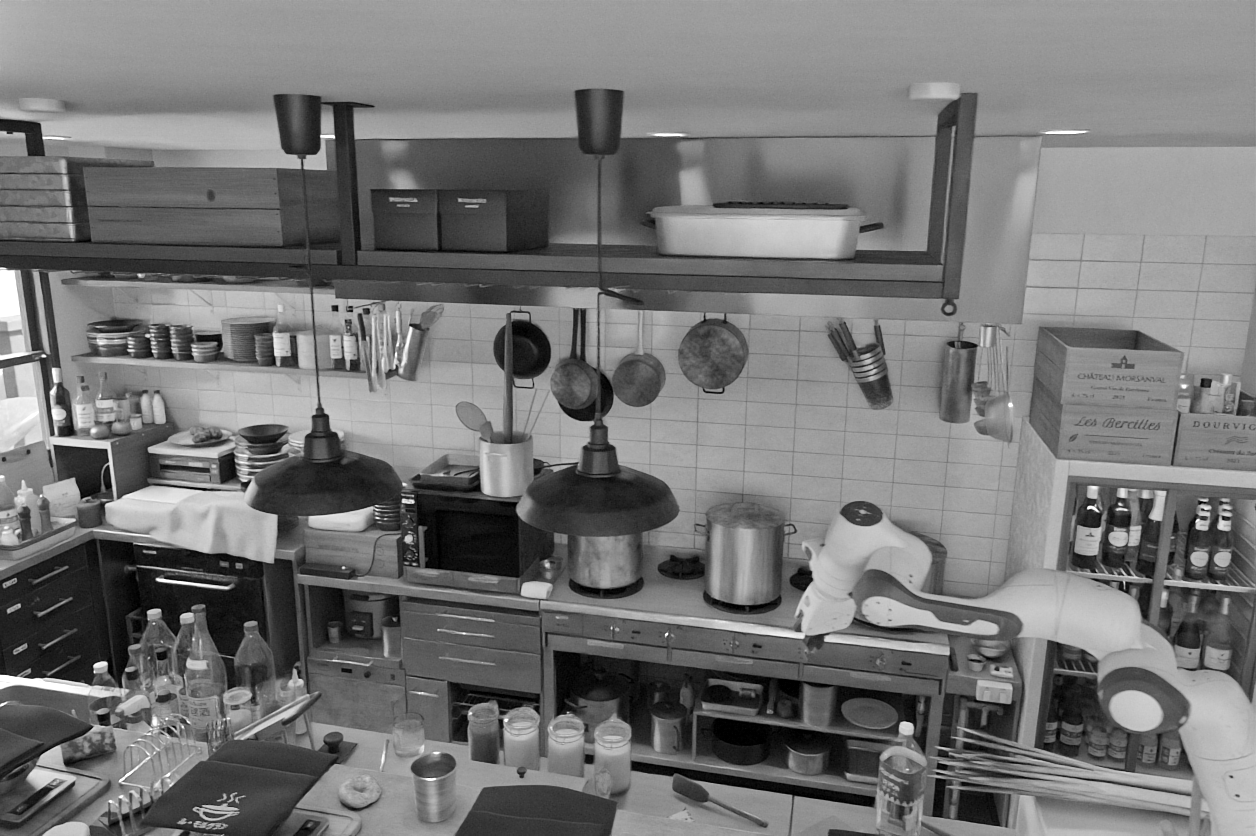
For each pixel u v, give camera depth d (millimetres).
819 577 1655
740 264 1722
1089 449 2932
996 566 3705
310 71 1365
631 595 3609
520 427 4059
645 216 2964
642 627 3492
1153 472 2888
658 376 3736
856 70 1300
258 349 3958
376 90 1616
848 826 2295
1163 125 2255
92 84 1565
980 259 2757
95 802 2057
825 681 3369
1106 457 2925
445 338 4049
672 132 2636
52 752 2239
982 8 862
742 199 2881
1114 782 1958
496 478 3531
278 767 1956
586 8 878
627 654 3534
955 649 3427
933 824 2306
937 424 3637
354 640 4001
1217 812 1407
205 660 2575
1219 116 1993
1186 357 3375
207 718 2597
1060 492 2967
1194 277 3312
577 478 1708
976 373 3560
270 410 4338
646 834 1968
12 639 3650
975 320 2799
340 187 1873
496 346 3911
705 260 1735
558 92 1621
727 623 3393
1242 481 2834
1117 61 1193
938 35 1010
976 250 2755
